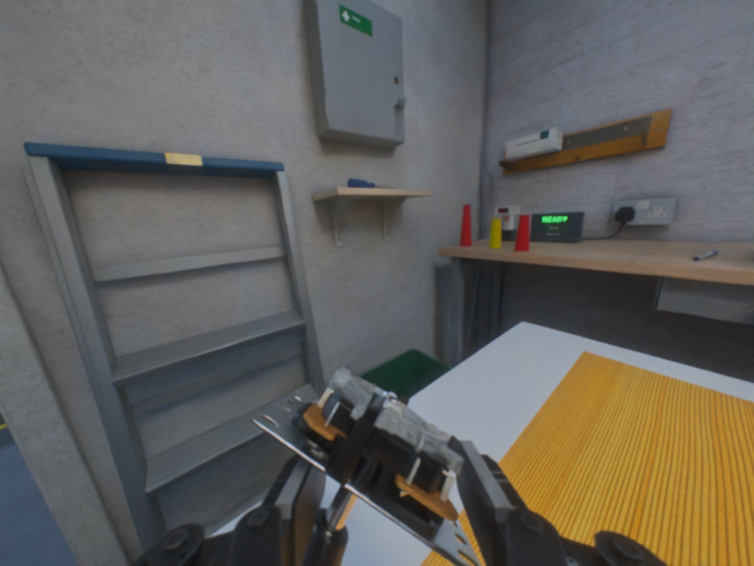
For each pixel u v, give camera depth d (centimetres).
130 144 51.2
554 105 100.7
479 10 108.7
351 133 72.9
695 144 75.3
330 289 85.3
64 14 43.8
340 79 67.8
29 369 46.8
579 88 93.7
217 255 60.7
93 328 44.2
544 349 48.1
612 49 85.1
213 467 71.2
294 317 66.9
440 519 9.1
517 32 105.9
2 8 40.1
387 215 93.8
